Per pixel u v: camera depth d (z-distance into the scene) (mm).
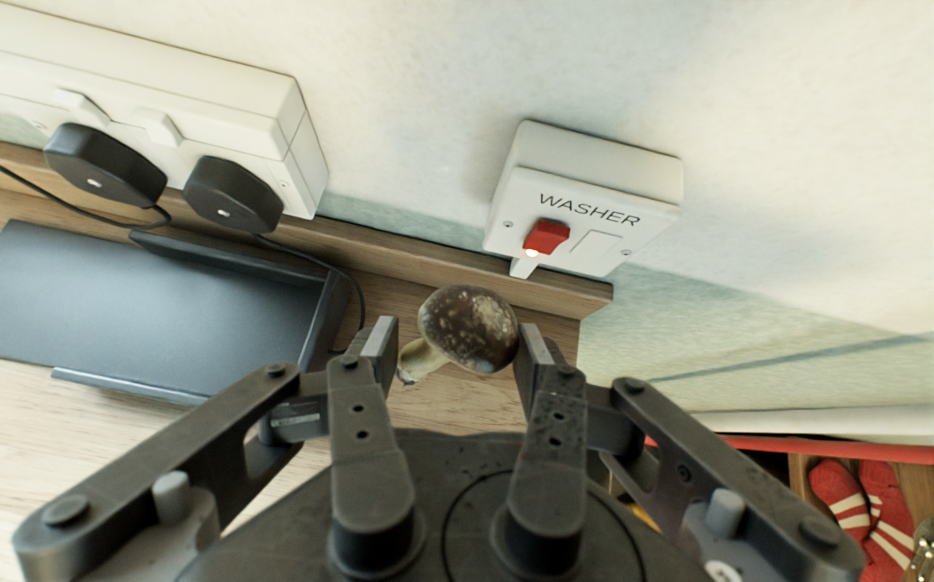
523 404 136
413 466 77
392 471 64
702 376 617
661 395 107
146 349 343
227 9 169
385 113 210
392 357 145
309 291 379
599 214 194
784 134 174
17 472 308
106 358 337
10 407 321
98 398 332
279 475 331
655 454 1278
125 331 346
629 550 63
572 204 191
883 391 507
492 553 61
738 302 343
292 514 65
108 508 63
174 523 69
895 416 320
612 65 159
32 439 316
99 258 363
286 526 63
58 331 339
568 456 74
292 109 200
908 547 776
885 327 333
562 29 149
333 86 199
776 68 148
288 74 197
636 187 186
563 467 68
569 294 350
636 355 575
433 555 60
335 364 112
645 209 184
